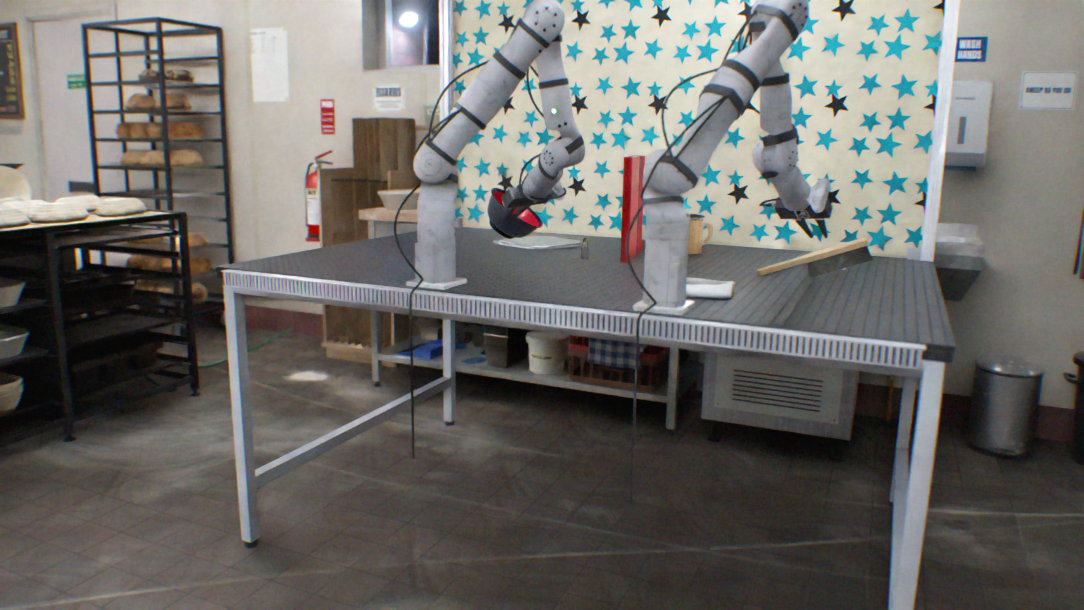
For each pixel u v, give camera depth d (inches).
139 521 97.45
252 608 80.02
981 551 93.31
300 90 178.51
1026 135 123.18
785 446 125.94
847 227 102.90
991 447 121.56
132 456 117.22
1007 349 129.69
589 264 90.87
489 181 123.57
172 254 140.93
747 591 84.80
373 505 103.50
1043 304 126.36
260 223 190.18
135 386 149.92
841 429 118.10
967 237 125.46
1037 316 127.01
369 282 77.50
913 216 99.35
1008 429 120.51
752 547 94.18
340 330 175.82
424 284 75.07
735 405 124.05
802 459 120.79
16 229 108.85
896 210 100.06
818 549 93.79
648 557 91.67
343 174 171.54
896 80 97.41
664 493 108.55
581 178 117.14
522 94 118.69
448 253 75.13
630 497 66.51
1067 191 122.21
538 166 76.85
